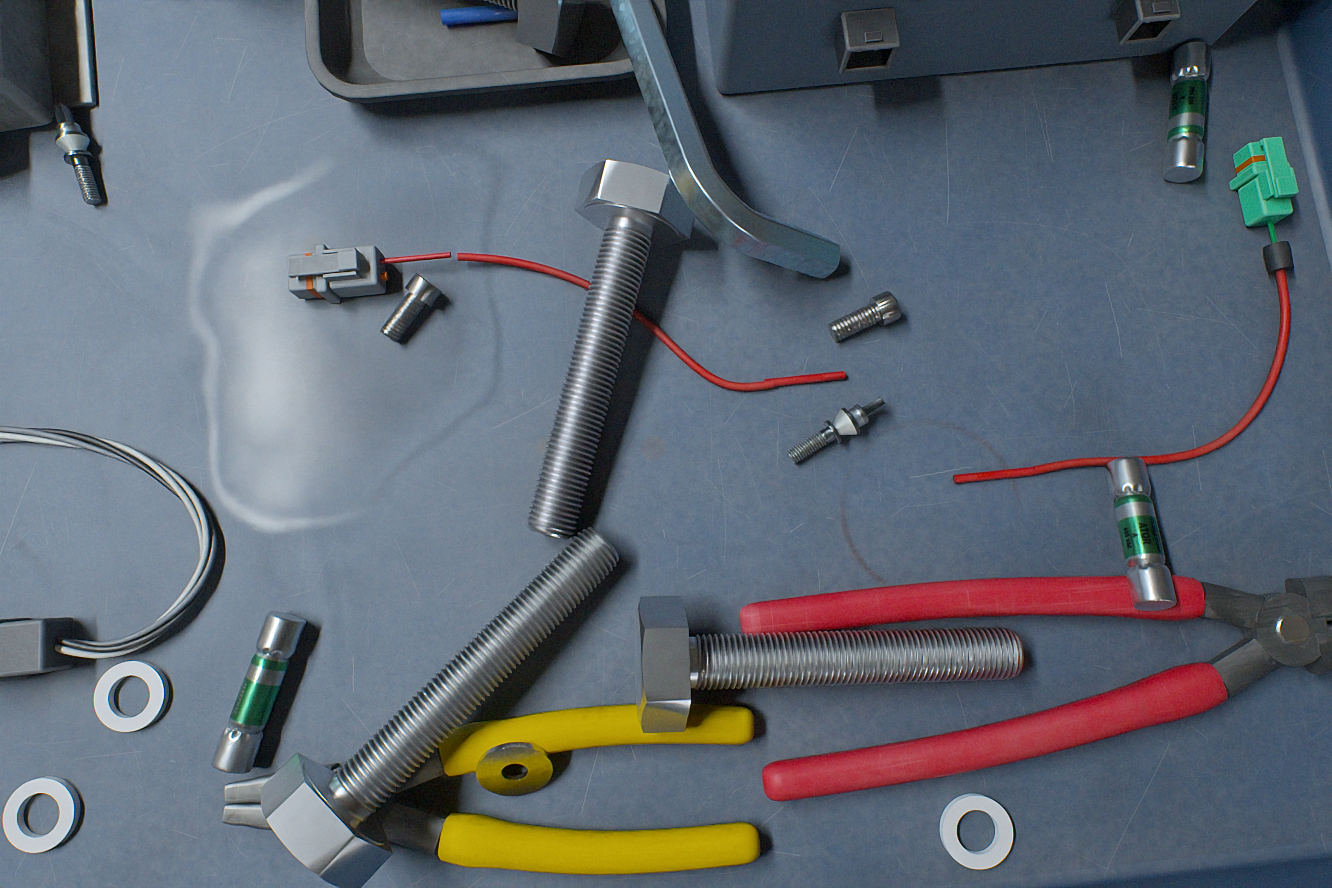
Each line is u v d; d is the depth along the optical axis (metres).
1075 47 0.328
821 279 0.325
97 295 0.322
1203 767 0.297
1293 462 0.315
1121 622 0.305
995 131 0.335
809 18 0.293
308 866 0.242
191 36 0.340
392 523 0.309
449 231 0.327
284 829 0.244
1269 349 0.322
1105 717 0.287
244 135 0.333
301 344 0.320
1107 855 0.293
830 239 0.328
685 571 0.307
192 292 0.323
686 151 0.281
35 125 0.328
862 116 0.336
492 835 0.280
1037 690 0.301
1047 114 0.337
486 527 0.309
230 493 0.311
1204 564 0.309
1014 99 0.338
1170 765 0.297
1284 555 0.309
